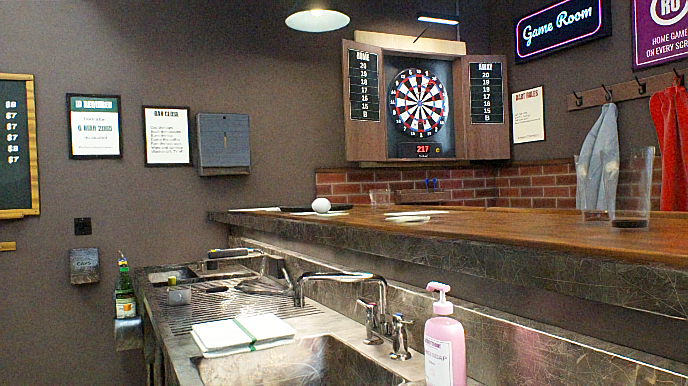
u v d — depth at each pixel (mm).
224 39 2949
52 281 2566
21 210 2490
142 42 2757
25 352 2514
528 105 3488
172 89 2823
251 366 1194
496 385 888
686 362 636
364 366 1109
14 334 2494
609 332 732
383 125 3239
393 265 1281
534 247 828
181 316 1522
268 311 1540
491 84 3560
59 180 2582
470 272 815
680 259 618
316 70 3199
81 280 2545
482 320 915
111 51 2690
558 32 3182
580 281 625
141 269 2534
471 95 3533
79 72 2624
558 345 761
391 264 1289
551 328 806
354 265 1484
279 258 1922
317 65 3202
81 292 2622
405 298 1150
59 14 2586
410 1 3507
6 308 2480
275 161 3079
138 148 2745
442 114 3529
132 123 2732
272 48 3075
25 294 2515
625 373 663
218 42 2934
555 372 768
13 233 2495
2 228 2475
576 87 3138
